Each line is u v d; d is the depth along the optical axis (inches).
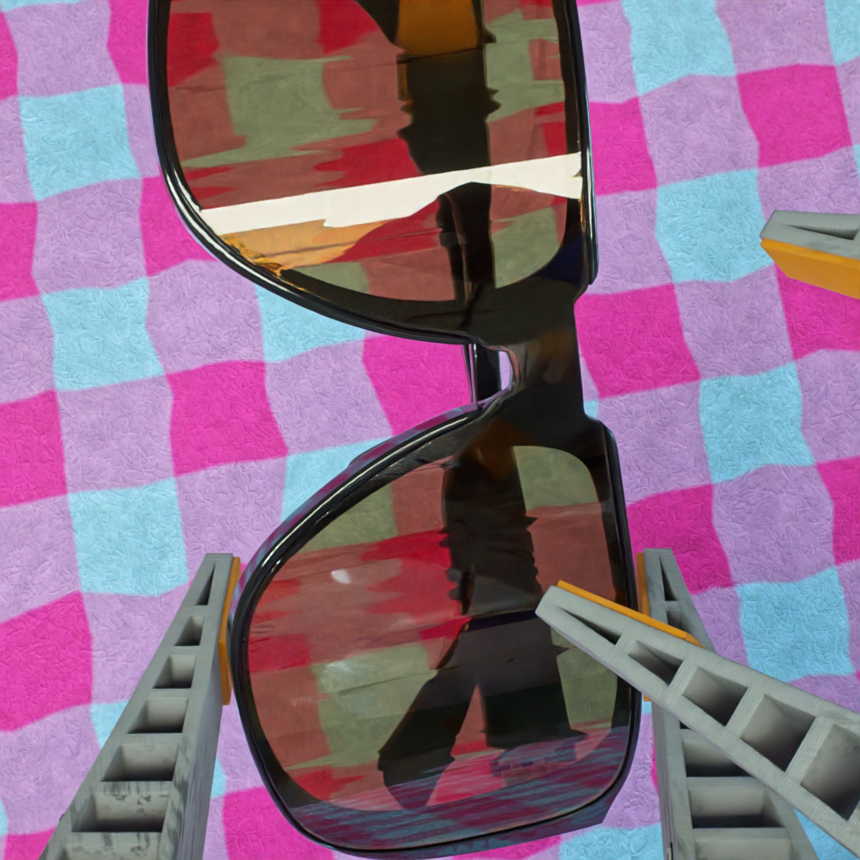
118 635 19.64
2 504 19.92
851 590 19.82
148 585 19.76
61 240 20.53
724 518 19.97
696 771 12.00
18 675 19.55
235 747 19.42
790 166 20.79
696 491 20.03
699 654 10.85
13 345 20.28
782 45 21.09
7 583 19.74
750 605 19.78
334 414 20.16
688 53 21.06
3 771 19.34
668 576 13.30
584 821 13.93
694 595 19.80
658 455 20.10
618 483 12.66
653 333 20.38
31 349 20.27
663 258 20.56
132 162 20.72
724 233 20.62
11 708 19.48
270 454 20.06
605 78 20.98
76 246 20.51
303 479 20.01
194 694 12.36
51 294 20.40
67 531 19.86
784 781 10.21
